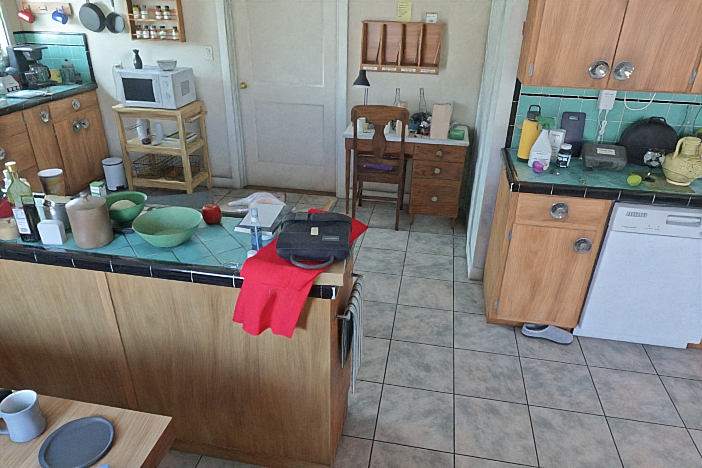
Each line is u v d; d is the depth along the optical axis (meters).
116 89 4.465
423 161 3.738
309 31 4.023
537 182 2.371
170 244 1.705
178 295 1.673
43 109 3.918
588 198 2.370
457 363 2.567
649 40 2.234
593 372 2.524
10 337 1.933
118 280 1.693
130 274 1.655
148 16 4.114
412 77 3.944
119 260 1.645
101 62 4.375
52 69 4.438
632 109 2.606
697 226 2.273
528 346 2.698
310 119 4.356
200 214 1.803
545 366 2.558
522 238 2.514
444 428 2.188
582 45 2.293
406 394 2.366
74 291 1.755
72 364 1.937
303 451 1.916
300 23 4.007
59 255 1.677
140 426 1.243
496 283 2.670
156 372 1.868
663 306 2.499
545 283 2.604
